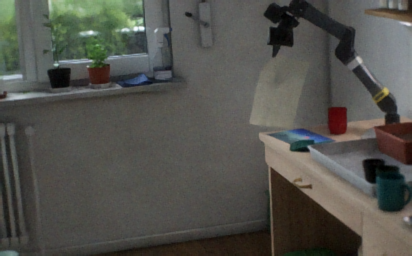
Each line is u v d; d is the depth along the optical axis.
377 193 2.325
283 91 3.409
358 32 3.888
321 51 4.265
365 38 3.820
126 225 4.192
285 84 3.402
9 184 3.880
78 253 4.147
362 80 3.149
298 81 3.403
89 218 4.135
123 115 4.071
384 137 2.857
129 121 4.085
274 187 3.374
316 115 4.331
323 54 4.271
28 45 3.924
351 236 3.512
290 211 3.414
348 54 3.124
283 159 3.107
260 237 4.276
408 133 2.969
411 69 3.411
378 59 3.710
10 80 3.938
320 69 4.284
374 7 3.686
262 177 4.326
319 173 2.728
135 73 4.064
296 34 4.211
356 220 2.483
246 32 4.142
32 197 4.040
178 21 4.044
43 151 4.007
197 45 4.093
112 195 4.141
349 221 2.538
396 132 2.957
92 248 4.160
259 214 4.366
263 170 4.320
